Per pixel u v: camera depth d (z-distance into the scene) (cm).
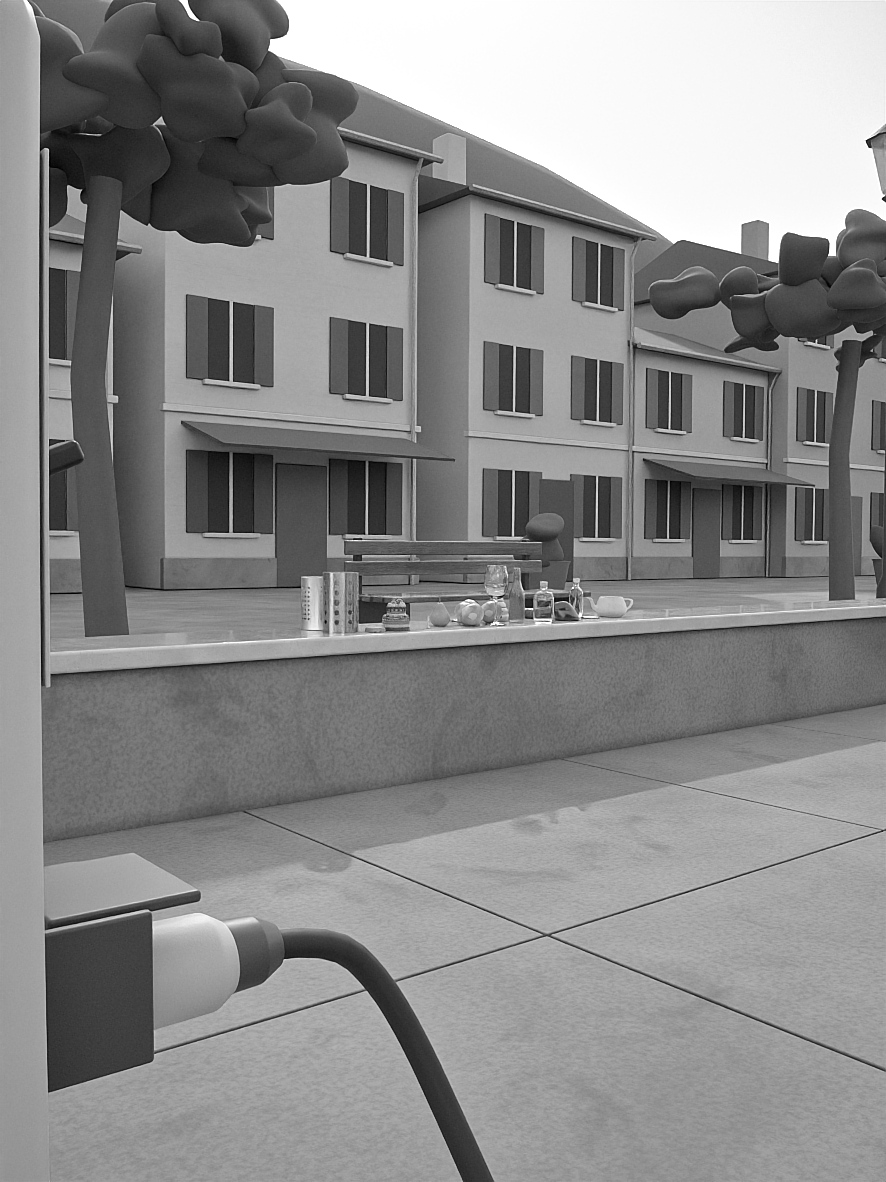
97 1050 46.8
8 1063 38.5
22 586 38.5
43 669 40.5
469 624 392.8
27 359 38.5
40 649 39.8
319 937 58.8
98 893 49.9
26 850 38.9
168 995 51.4
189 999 52.2
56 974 45.6
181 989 51.8
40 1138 39.9
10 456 38.0
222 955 53.4
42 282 39.9
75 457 47.4
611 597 456.9
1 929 38.2
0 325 37.5
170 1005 51.5
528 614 435.9
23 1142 39.0
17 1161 38.8
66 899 49.0
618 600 448.0
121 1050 47.5
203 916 54.9
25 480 38.5
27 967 39.0
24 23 37.8
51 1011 45.5
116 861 55.0
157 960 51.5
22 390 38.3
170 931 53.1
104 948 46.9
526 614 437.2
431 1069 60.3
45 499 40.1
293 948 57.7
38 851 39.7
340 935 59.8
